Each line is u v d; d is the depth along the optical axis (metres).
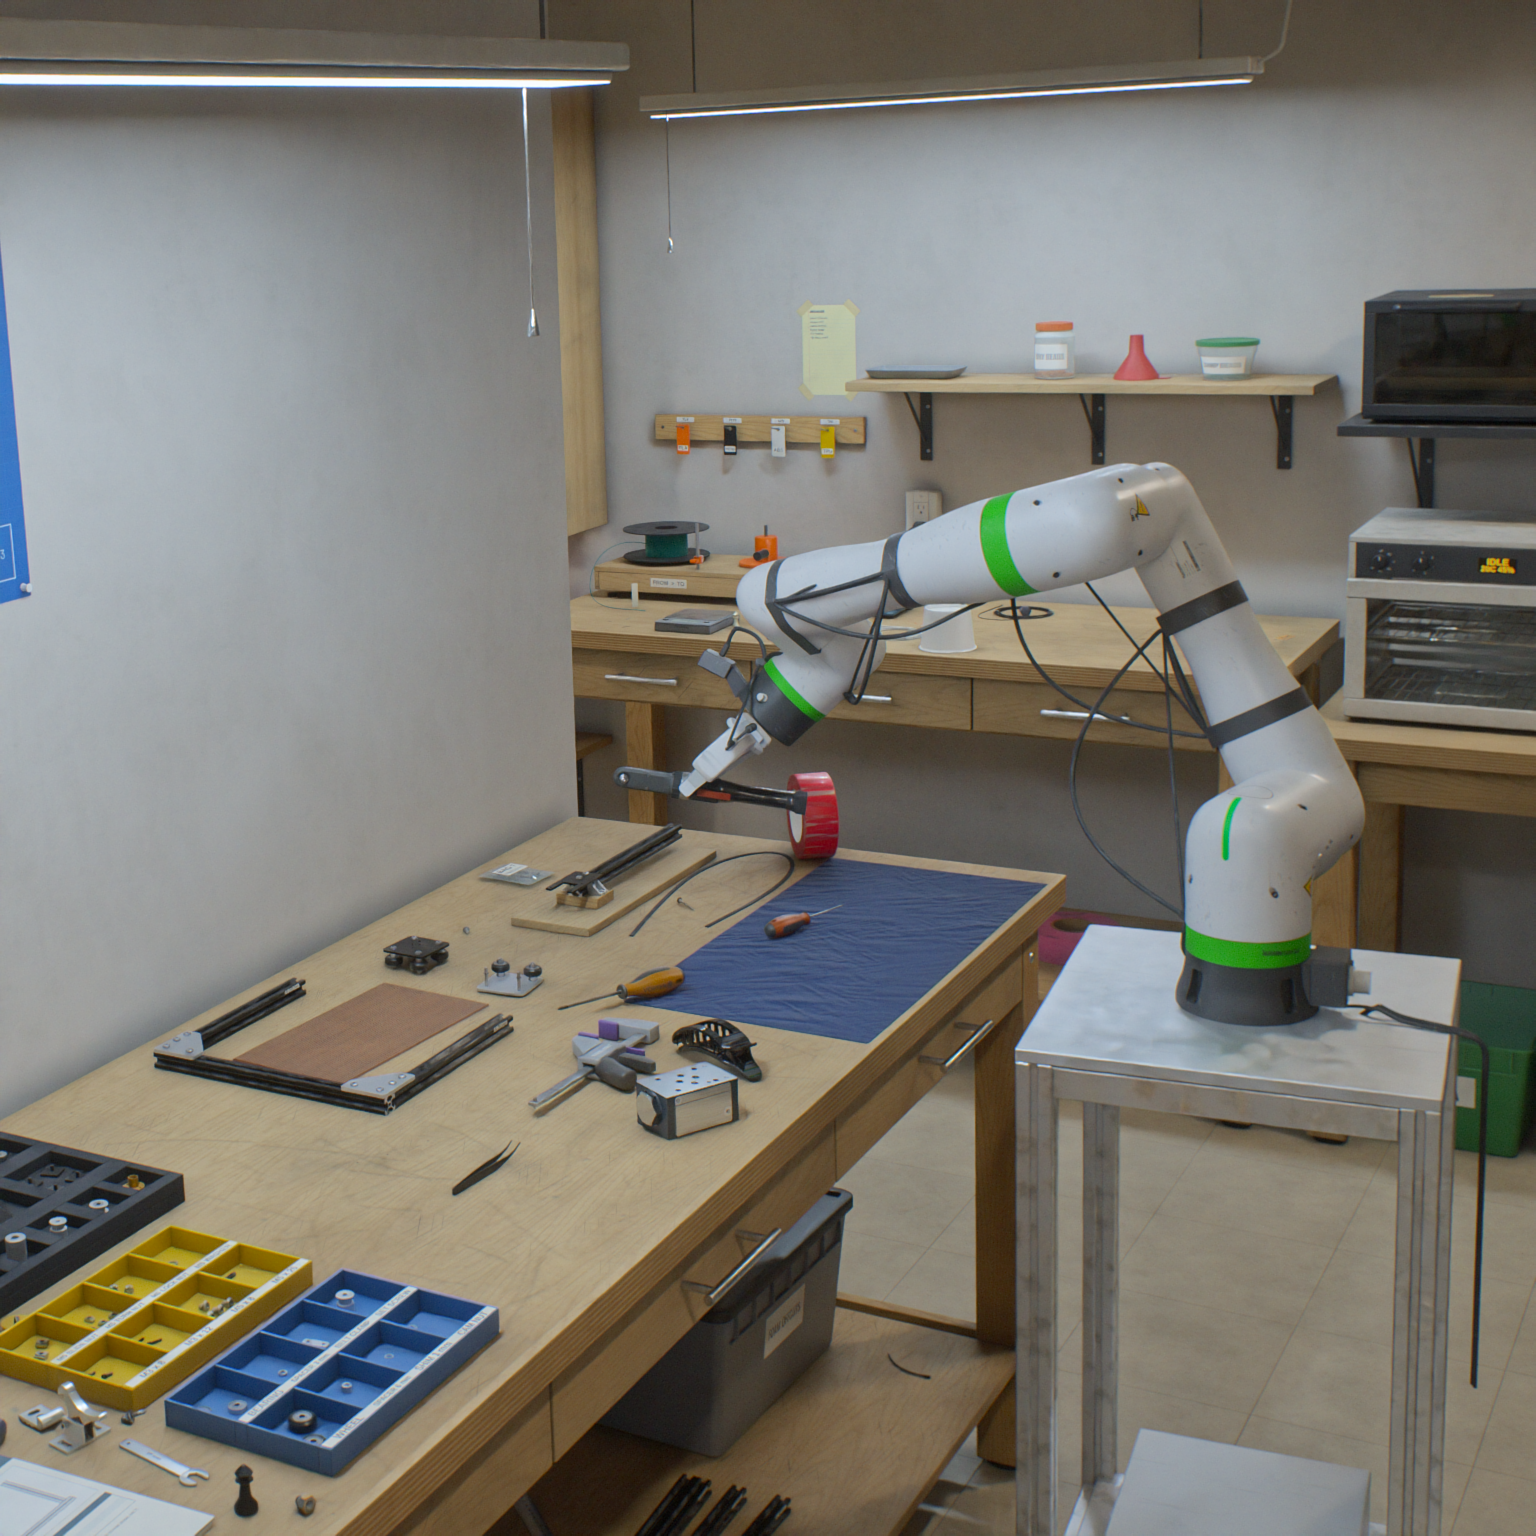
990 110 4.976
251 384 2.931
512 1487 2.059
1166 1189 4.247
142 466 2.759
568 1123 2.500
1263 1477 2.884
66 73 1.819
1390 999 2.680
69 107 2.614
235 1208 2.334
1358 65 4.572
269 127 2.932
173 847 2.852
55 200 2.604
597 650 5.057
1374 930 4.740
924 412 5.172
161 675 2.813
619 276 5.520
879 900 3.187
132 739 2.773
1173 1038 2.597
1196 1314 3.792
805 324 5.290
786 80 5.209
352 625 3.155
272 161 2.941
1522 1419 3.439
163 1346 2.058
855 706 4.754
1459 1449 3.369
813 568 2.932
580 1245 2.217
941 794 5.321
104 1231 2.249
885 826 5.410
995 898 3.171
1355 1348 3.662
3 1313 2.132
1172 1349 3.687
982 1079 3.276
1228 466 4.845
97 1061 2.753
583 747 5.647
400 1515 1.843
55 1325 2.075
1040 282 4.986
